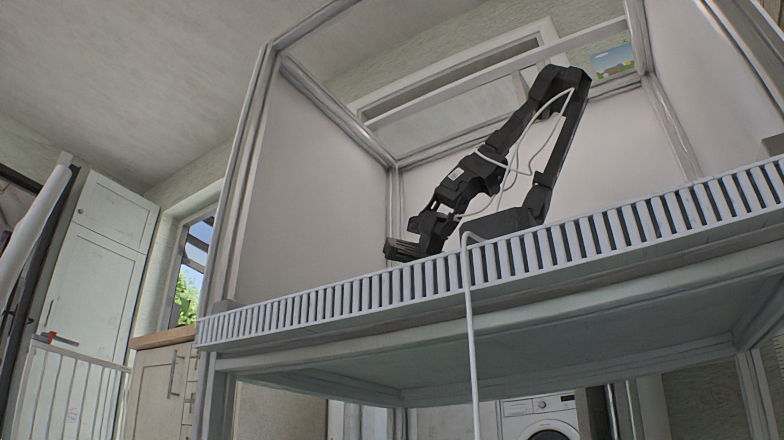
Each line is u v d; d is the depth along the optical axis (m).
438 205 0.715
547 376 0.840
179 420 1.225
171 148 2.742
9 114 2.257
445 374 0.843
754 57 0.326
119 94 2.256
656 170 0.925
